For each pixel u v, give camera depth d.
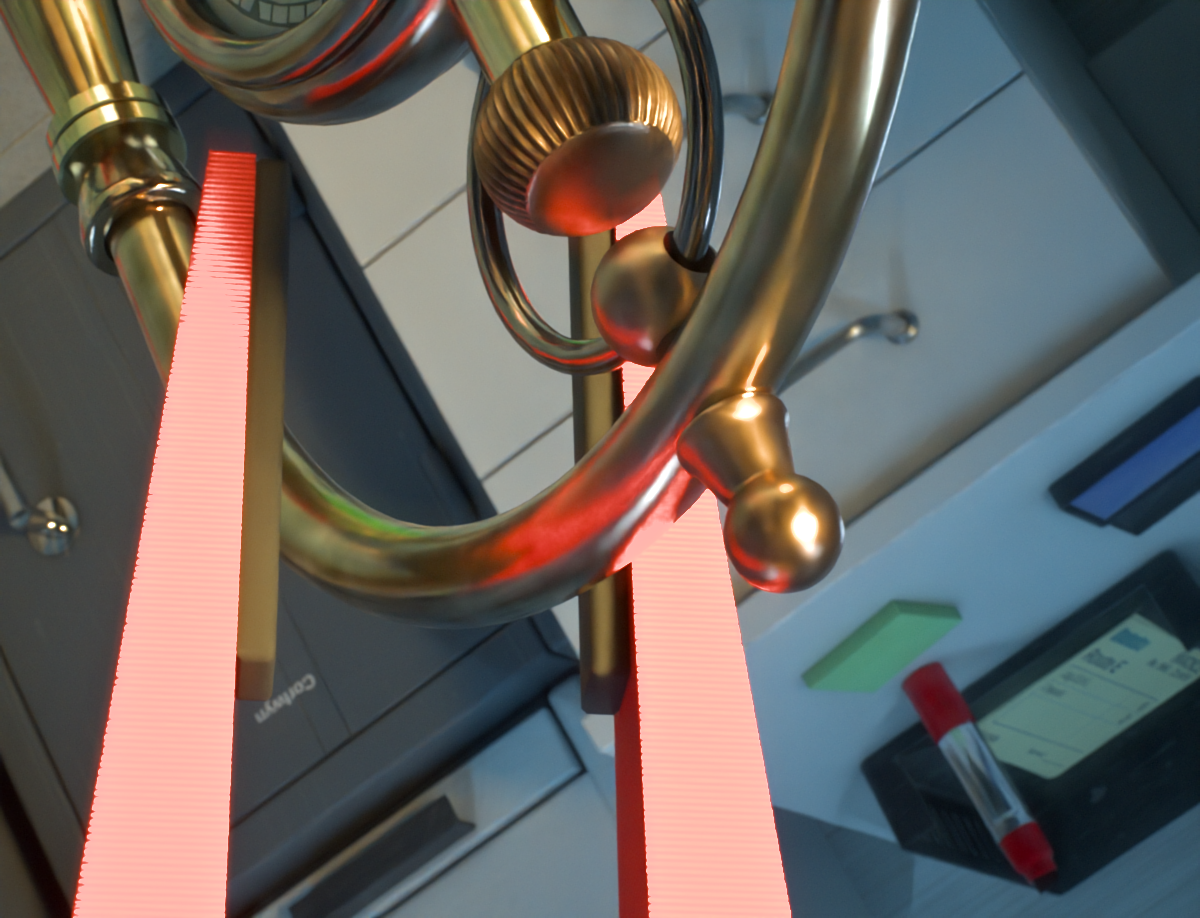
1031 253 1.790
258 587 0.160
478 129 0.153
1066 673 2.100
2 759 2.296
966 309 1.800
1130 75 2.305
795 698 1.903
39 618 2.306
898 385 1.809
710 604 0.161
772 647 1.813
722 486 0.141
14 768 2.287
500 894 2.137
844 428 1.818
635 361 0.148
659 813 0.153
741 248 0.139
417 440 2.199
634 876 0.155
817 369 1.833
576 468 0.150
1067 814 2.343
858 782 2.098
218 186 0.173
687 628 0.160
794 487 0.139
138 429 2.303
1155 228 1.893
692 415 0.143
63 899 2.367
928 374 1.802
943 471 1.764
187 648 0.155
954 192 1.819
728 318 0.140
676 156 0.154
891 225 1.831
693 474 0.143
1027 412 1.750
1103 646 2.090
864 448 1.810
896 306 1.819
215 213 0.172
